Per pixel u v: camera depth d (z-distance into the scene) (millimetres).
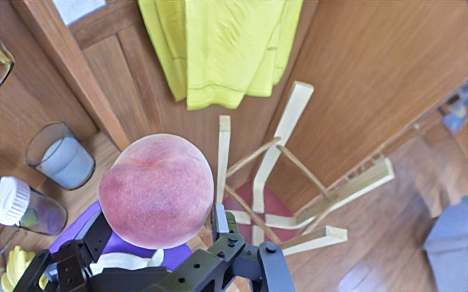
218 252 80
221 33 120
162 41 143
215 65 177
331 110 312
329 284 1065
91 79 111
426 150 866
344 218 1036
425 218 938
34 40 67
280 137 367
